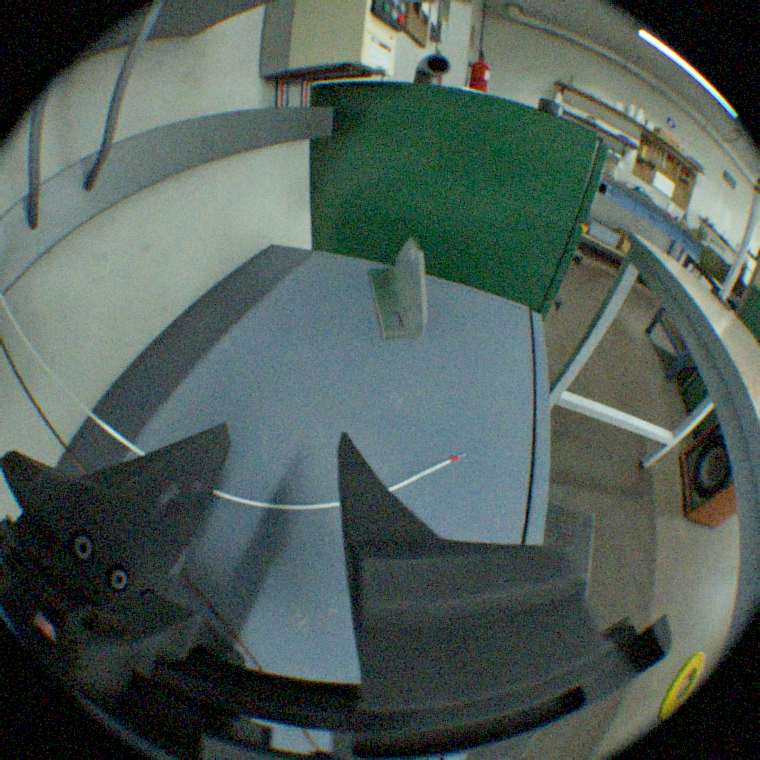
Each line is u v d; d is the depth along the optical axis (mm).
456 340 286
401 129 324
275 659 106
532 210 348
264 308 299
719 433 636
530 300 454
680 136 964
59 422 154
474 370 261
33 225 60
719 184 951
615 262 2477
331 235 498
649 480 816
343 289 329
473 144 310
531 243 385
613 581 580
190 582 124
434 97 272
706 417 866
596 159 247
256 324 282
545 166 292
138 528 52
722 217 1215
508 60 1446
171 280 260
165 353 248
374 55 186
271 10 112
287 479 184
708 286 1953
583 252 2396
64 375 155
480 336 294
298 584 141
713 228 1342
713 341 193
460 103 268
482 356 274
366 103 303
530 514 179
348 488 65
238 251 349
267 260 371
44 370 131
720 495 493
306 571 147
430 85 261
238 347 259
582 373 1181
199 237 274
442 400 237
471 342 286
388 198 416
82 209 98
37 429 126
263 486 179
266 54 175
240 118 188
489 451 208
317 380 241
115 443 179
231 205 299
